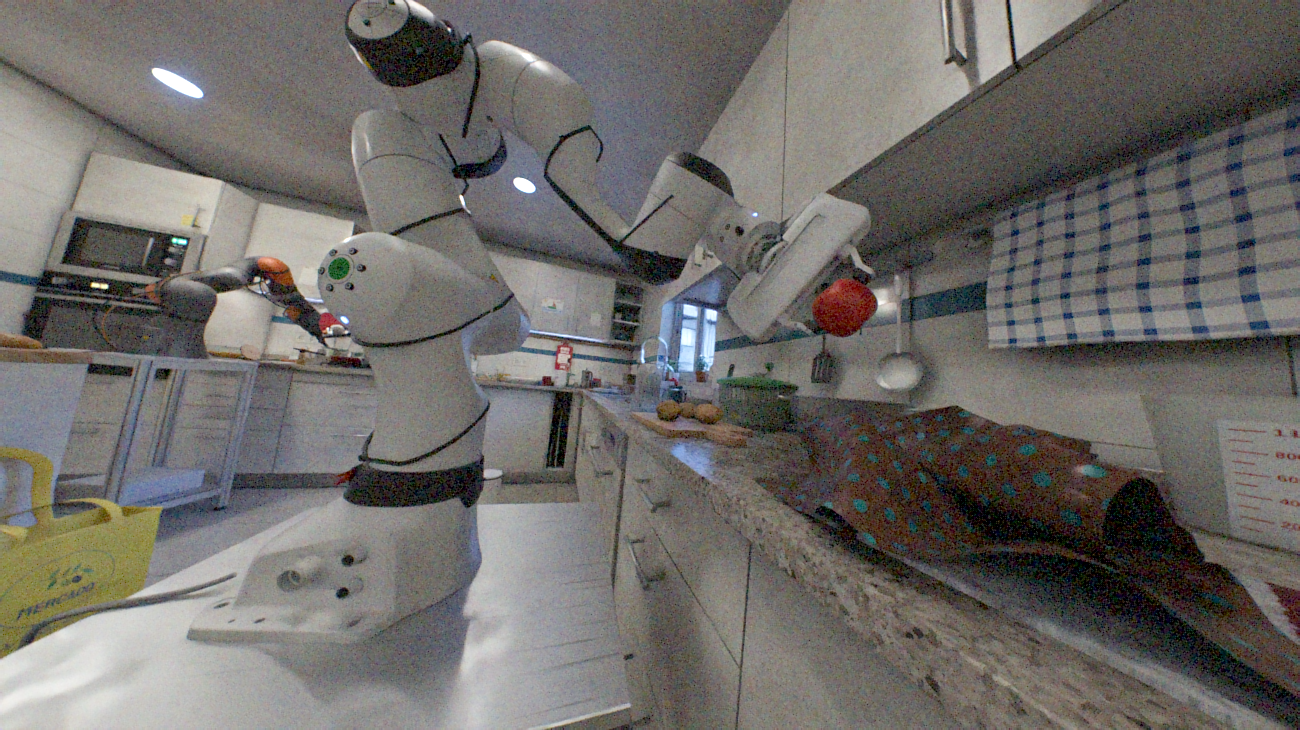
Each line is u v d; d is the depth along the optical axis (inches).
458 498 12.34
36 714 6.13
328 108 57.09
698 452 18.36
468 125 15.08
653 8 37.87
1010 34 12.70
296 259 81.69
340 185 83.72
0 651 26.32
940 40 15.45
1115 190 14.86
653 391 59.08
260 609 9.33
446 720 7.26
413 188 12.61
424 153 13.62
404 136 13.23
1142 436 14.57
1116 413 15.44
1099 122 14.45
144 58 48.28
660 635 18.83
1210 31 10.46
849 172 20.40
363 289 8.90
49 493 32.13
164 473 54.07
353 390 78.22
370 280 8.94
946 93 14.95
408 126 13.70
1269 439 9.45
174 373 59.63
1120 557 6.19
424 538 11.02
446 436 11.87
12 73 50.86
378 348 10.17
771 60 31.75
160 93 55.35
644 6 37.73
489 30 41.81
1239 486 9.89
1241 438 9.91
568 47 43.50
